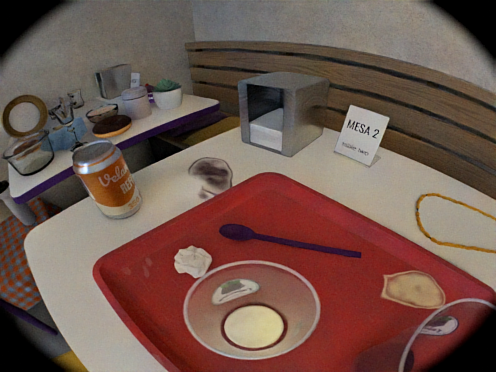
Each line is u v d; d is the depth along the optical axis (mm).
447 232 273
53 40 642
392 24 541
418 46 540
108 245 285
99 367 146
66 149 514
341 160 422
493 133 477
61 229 305
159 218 325
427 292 204
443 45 474
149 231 280
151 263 262
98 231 304
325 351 170
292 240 278
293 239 287
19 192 382
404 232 284
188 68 1264
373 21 576
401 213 312
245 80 385
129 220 322
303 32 781
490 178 554
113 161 262
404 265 241
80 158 251
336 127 910
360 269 245
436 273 219
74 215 329
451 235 268
